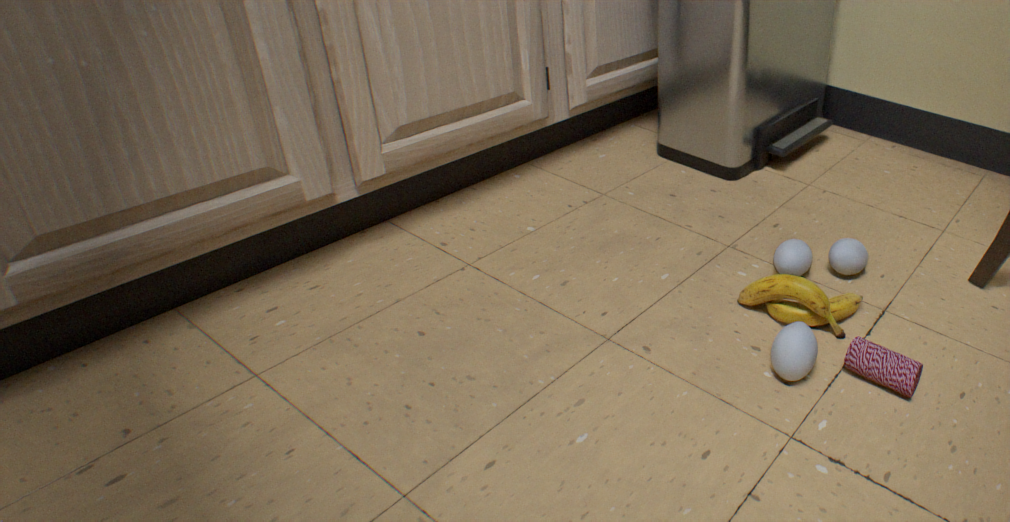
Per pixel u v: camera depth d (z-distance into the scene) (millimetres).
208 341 880
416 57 1036
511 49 1191
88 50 712
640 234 1202
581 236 1180
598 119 1570
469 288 1024
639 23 1463
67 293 770
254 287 984
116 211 772
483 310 981
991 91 1524
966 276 1169
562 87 1347
